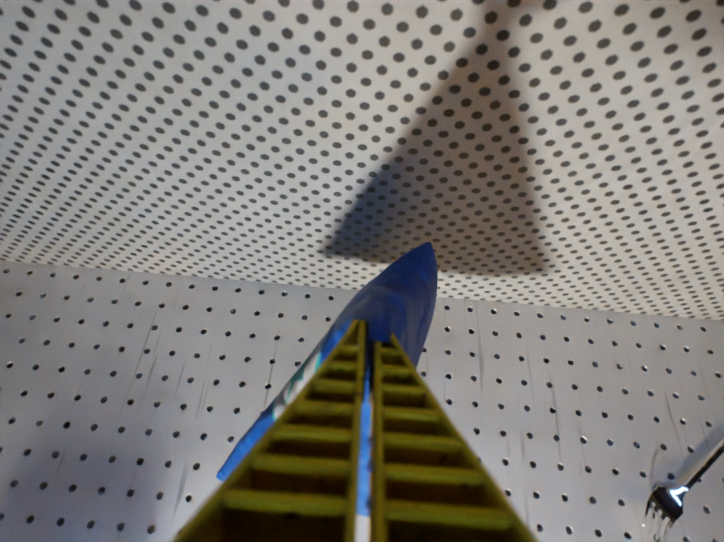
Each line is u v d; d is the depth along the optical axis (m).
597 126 0.286
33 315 0.474
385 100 0.281
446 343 0.475
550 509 0.402
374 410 0.108
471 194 0.351
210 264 0.477
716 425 0.444
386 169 0.334
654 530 0.397
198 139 0.321
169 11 0.242
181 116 0.304
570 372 0.465
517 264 0.433
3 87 0.294
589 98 0.269
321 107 0.289
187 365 0.453
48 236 0.452
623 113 0.276
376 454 0.093
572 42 0.240
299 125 0.303
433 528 0.082
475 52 0.249
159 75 0.277
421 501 0.092
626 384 0.461
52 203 0.402
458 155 0.316
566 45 0.242
